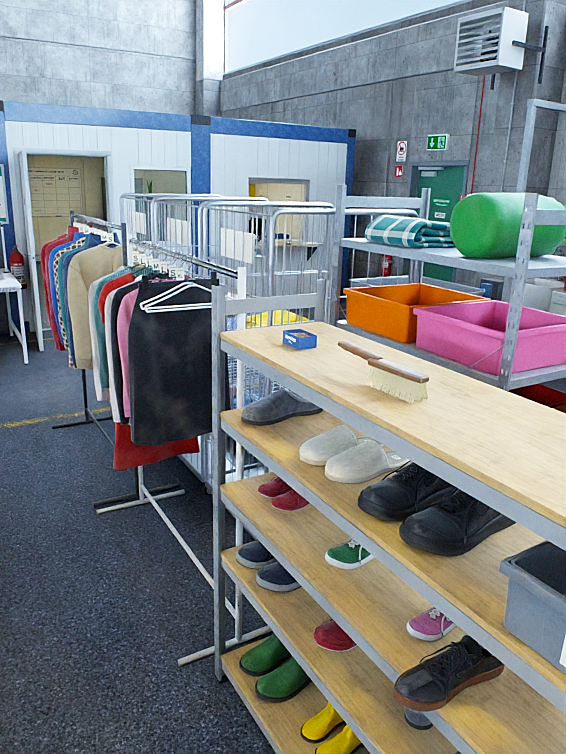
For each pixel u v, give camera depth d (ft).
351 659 5.191
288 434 5.651
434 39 25.091
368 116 29.628
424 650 4.183
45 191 39.686
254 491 6.296
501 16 18.191
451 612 3.492
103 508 10.839
